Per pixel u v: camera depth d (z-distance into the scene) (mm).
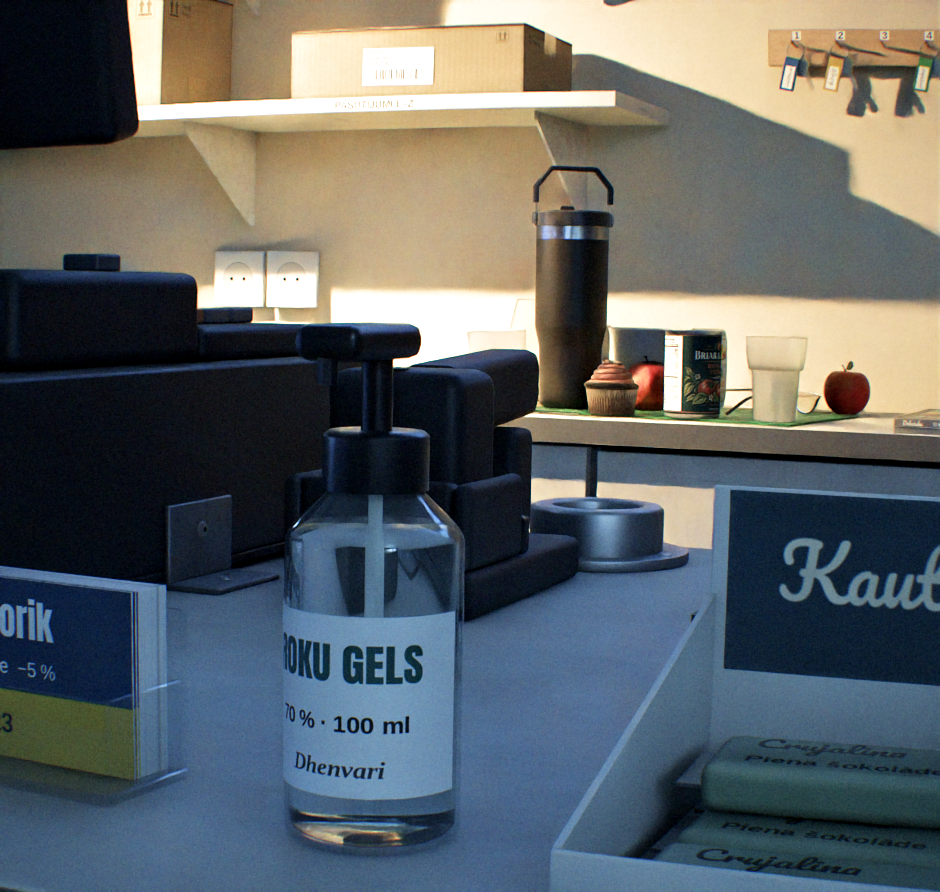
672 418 2152
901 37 2345
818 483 2065
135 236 2841
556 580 894
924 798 429
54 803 495
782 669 502
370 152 2679
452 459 805
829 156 2425
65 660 520
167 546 860
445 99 2349
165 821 483
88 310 853
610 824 428
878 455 2020
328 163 2706
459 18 2610
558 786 529
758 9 2445
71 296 839
